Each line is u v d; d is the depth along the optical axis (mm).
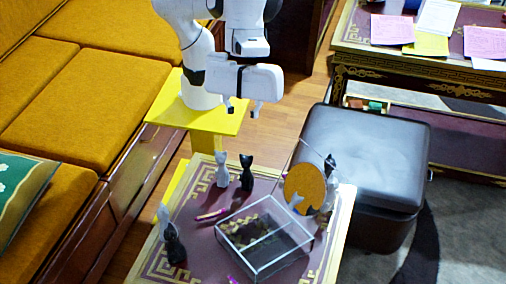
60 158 1511
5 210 1228
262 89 969
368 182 1440
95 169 1495
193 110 1486
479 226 1868
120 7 2048
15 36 1827
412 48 1549
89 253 1567
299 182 998
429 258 1777
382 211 1478
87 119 1591
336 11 2908
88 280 1591
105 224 1625
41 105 1639
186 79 1426
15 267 1232
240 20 887
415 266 1755
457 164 1923
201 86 1421
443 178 2029
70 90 1690
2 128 1590
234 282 994
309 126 1607
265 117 2295
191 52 1325
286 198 1038
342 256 1784
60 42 1883
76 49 1875
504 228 1862
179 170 2061
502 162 1929
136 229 1879
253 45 883
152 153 1860
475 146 1988
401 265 1758
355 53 1580
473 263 1762
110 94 1674
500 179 1869
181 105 1501
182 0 1197
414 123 1608
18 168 1299
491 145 1991
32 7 1873
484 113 2292
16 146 1538
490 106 2324
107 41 1892
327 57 2605
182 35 1283
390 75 1641
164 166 1998
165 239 969
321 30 2537
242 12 878
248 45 881
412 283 1711
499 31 1607
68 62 1841
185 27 1261
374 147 1532
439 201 1949
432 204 1940
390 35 1596
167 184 2027
